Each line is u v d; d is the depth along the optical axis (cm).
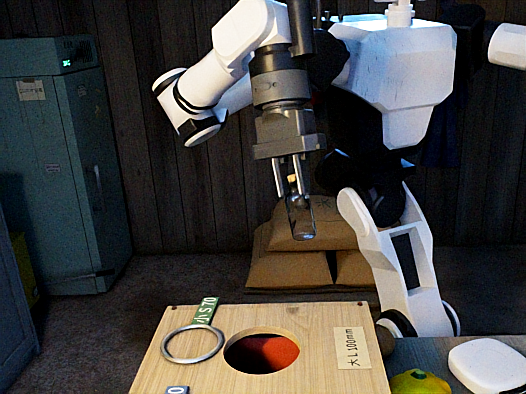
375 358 60.0
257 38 69.7
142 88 266.6
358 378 56.9
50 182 233.7
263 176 281.9
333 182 131.7
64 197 236.2
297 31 69.3
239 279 267.8
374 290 229.5
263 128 74.0
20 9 254.8
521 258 273.2
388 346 79.7
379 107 102.4
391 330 115.7
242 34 70.4
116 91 267.7
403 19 102.7
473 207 283.2
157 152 279.3
